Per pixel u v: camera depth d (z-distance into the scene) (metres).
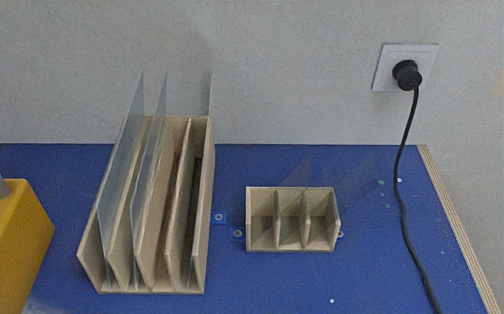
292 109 0.698
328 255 0.586
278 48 0.615
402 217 0.627
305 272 0.566
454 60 0.628
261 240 0.594
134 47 0.614
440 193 0.669
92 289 0.548
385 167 0.710
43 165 0.713
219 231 0.615
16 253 0.508
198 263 0.486
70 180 0.688
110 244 0.483
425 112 0.702
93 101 0.687
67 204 0.651
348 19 0.581
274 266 0.573
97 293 0.544
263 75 0.649
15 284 0.506
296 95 0.677
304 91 0.671
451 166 0.798
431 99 0.682
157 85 0.664
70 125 0.726
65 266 0.573
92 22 0.586
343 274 0.564
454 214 0.639
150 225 0.526
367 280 0.558
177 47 0.614
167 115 0.708
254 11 0.573
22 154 0.732
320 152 0.737
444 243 0.600
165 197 0.621
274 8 0.570
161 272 0.557
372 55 0.623
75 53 0.622
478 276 0.563
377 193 0.668
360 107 0.694
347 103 0.688
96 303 0.534
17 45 0.613
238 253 0.588
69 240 0.603
